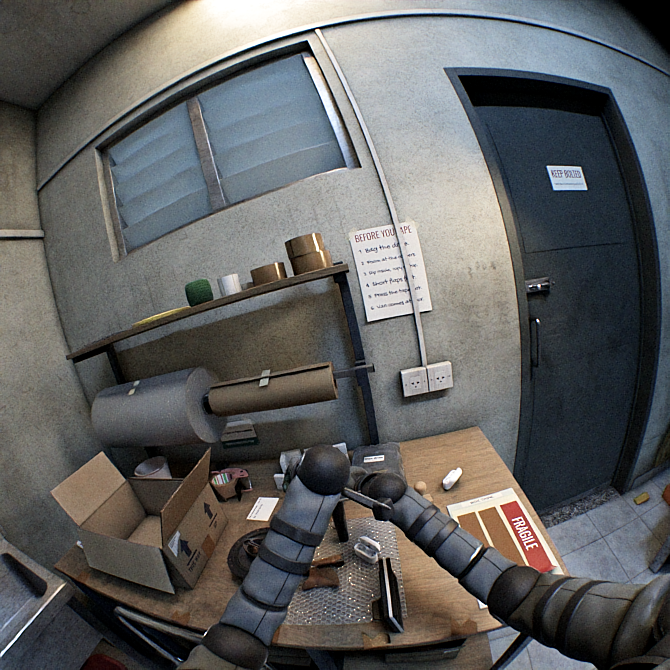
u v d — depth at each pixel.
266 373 0.791
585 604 0.089
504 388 0.816
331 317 0.895
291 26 0.586
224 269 0.927
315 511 0.280
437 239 0.748
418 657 0.544
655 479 0.621
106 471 0.782
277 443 1.073
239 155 0.857
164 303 1.014
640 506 0.594
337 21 0.537
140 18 0.609
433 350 0.847
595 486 0.878
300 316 0.916
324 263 0.680
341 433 1.001
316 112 0.766
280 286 0.653
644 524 0.502
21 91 0.663
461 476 0.673
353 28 0.548
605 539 0.624
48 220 1.042
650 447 0.639
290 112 0.772
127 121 0.823
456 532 0.296
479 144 0.609
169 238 0.937
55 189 0.985
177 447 1.203
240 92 0.785
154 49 0.689
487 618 0.288
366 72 0.614
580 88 0.361
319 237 0.676
